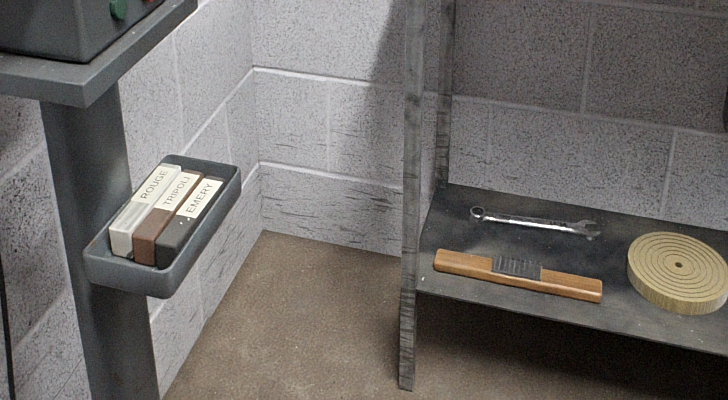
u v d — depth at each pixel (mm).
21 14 762
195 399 1634
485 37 1723
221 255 1855
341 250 2028
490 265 1572
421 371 1695
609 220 1731
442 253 1602
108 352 981
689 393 1645
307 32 1843
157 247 860
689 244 1617
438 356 1730
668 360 1720
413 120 1407
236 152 1877
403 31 1773
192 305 1729
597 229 1705
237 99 1852
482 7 1700
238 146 1885
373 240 2012
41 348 1221
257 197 2040
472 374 1688
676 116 1668
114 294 953
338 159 1951
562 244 1663
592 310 1501
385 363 1714
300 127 1947
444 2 1662
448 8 1665
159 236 867
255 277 1944
